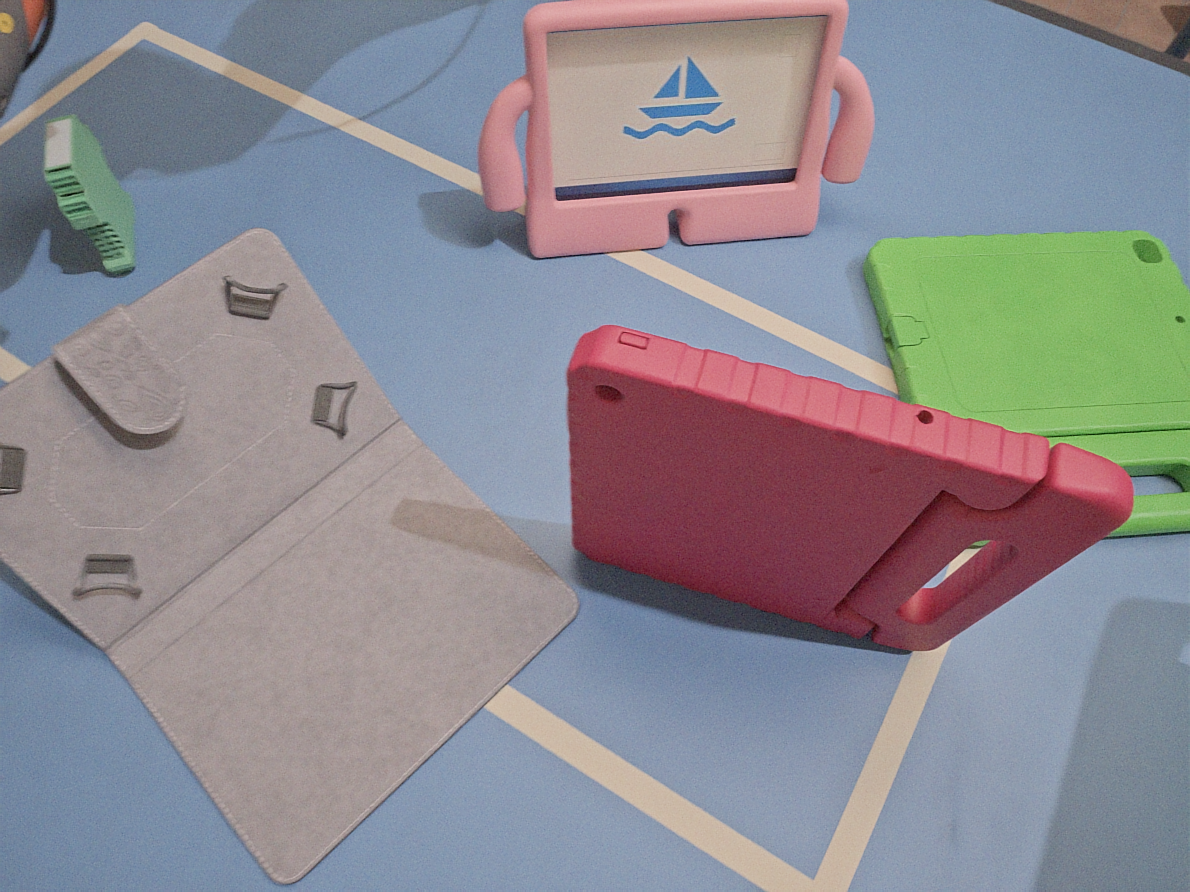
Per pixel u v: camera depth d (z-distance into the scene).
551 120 0.650
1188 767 0.538
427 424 0.654
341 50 0.870
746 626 0.581
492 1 0.914
